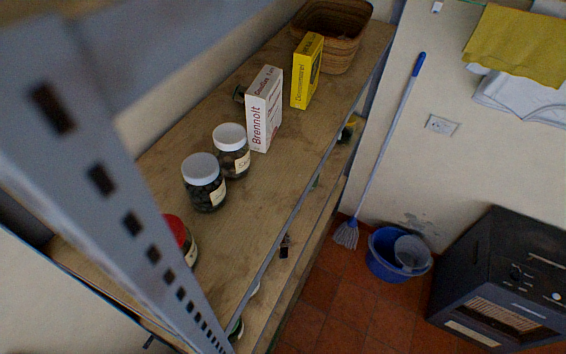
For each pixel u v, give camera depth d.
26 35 0.086
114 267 0.160
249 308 0.894
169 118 0.717
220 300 0.474
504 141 1.308
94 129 0.117
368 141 1.645
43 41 0.090
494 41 0.835
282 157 0.670
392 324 1.831
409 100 1.373
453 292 1.556
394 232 1.972
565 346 1.814
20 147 0.095
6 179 0.116
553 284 1.275
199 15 0.150
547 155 1.268
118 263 0.161
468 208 1.658
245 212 0.577
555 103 0.973
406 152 1.583
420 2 1.088
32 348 0.599
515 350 1.564
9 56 0.084
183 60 0.152
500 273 1.291
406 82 1.320
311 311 1.851
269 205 0.590
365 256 2.099
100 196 0.132
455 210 1.711
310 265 1.930
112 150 0.129
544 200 1.420
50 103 0.098
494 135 1.309
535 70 0.861
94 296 0.707
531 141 1.257
